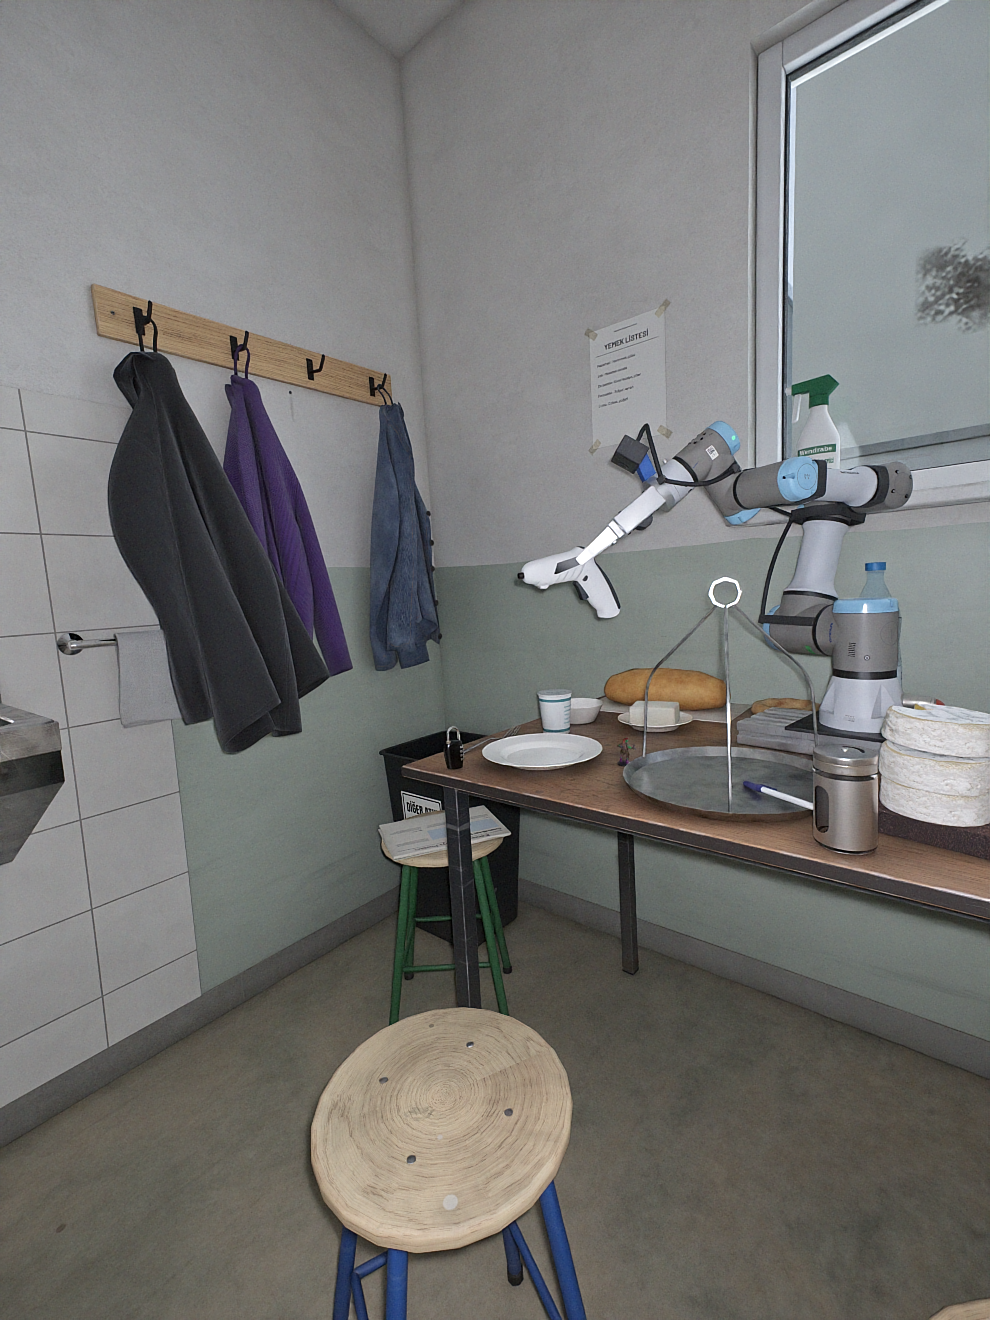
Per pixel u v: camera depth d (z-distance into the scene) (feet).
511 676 6.290
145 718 4.296
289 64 5.338
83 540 4.213
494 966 4.511
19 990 4.026
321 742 5.739
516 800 2.956
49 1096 4.179
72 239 4.151
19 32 3.936
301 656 4.391
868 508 3.327
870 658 3.115
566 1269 2.202
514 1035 2.606
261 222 5.164
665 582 5.090
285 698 4.140
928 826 2.166
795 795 2.681
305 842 5.639
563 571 3.281
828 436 4.068
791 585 3.584
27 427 3.967
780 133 4.328
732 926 5.085
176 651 3.778
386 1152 2.111
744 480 3.168
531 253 5.540
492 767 3.361
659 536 5.077
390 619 5.840
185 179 4.695
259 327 5.167
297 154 5.409
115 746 4.397
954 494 3.615
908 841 2.211
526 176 5.481
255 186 5.119
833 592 3.480
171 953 4.742
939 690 3.988
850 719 3.145
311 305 5.543
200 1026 4.938
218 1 4.871
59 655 4.125
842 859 2.098
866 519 4.130
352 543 5.952
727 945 5.134
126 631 4.429
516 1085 2.352
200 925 4.920
